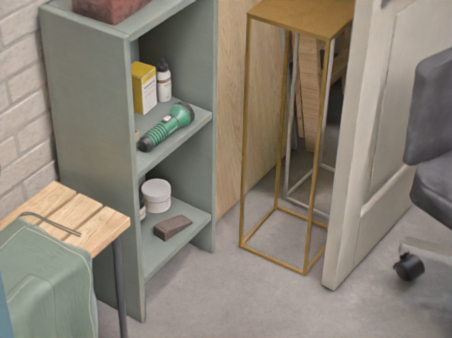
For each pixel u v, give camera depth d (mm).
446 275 2551
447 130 2169
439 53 2054
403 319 2413
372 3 1913
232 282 2517
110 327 2375
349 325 2393
